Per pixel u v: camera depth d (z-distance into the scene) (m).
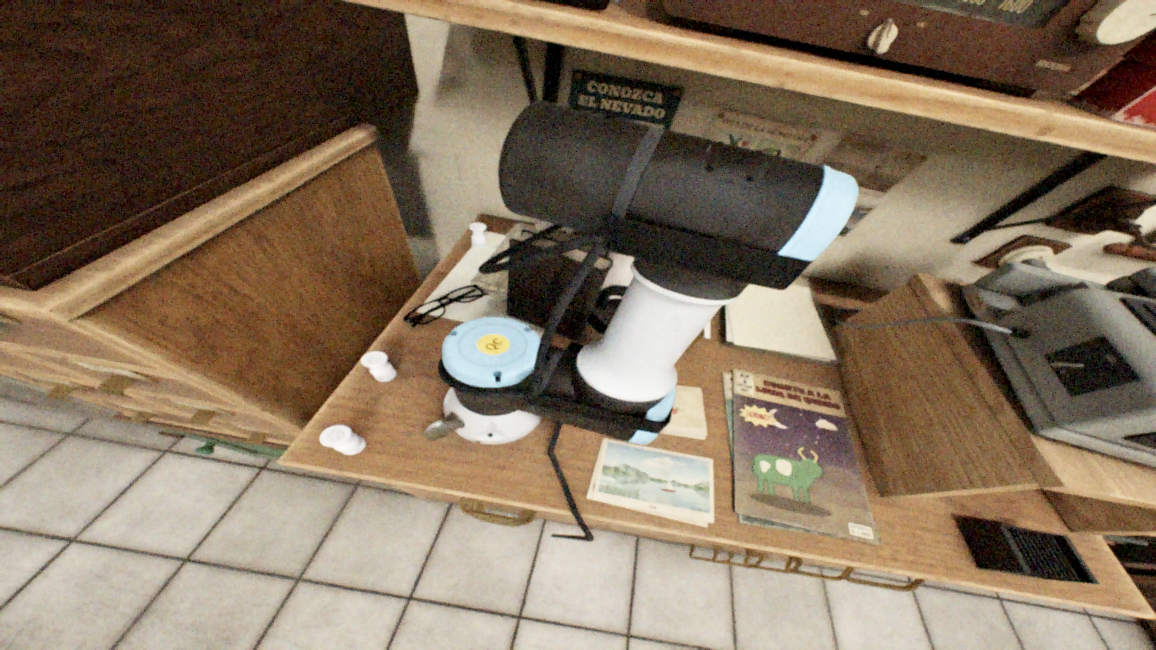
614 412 0.313
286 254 0.434
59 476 1.011
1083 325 0.355
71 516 0.957
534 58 0.538
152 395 0.499
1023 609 1.126
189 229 0.317
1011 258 0.678
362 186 0.526
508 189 0.195
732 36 0.326
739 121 0.567
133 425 1.042
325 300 0.527
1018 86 0.309
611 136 0.176
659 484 0.457
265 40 0.345
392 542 1.016
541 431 0.486
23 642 0.800
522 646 0.909
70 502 0.976
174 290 0.327
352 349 0.635
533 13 0.285
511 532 1.073
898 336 0.541
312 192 0.442
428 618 0.920
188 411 0.573
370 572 0.965
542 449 0.469
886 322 0.569
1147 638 1.120
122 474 1.035
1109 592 0.448
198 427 0.717
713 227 0.182
